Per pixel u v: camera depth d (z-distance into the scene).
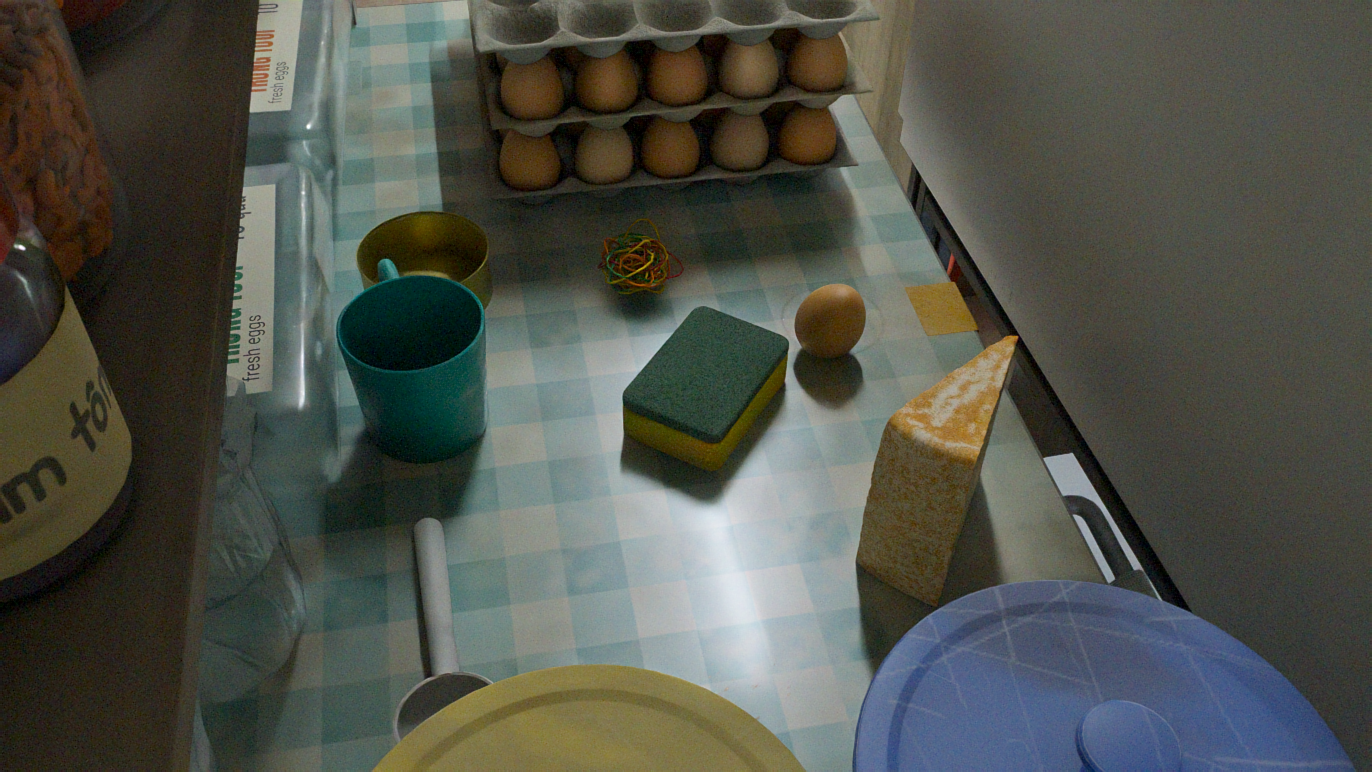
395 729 0.580
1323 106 0.585
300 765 0.592
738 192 0.912
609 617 0.652
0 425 0.260
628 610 0.656
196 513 0.313
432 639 0.617
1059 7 0.802
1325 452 0.619
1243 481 0.687
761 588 0.667
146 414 0.336
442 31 1.064
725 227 0.883
